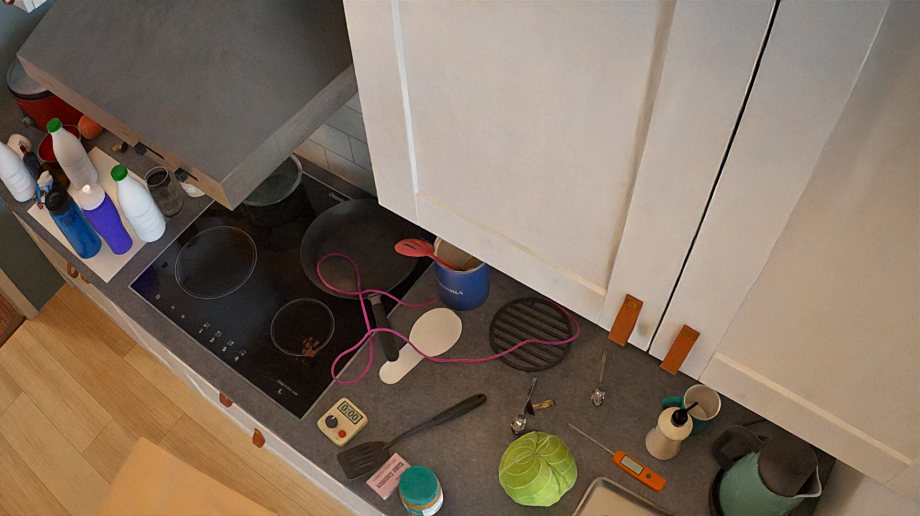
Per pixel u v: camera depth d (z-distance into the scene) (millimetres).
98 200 1576
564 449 1320
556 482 1276
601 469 1400
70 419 2455
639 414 1462
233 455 2376
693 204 687
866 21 437
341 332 1592
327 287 1649
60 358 2601
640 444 1425
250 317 1621
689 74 577
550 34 653
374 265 1682
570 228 858
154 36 977
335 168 1836
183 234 1763
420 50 783
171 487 1600
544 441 1317
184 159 942
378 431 1466
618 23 595
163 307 1644
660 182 694
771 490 1142
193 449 2389
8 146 1750
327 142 1761
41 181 1675
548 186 825
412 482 1291
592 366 1529
